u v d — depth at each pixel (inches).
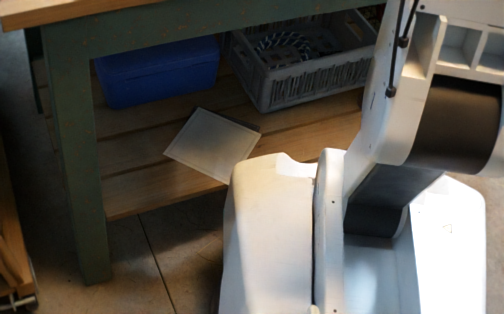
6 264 46.06
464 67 28.82
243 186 48.03
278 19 44.67
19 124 69.43
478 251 46.42
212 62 60.51
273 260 43.92
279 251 44.48
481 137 29.97
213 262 60.74
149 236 61.80
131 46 40.63
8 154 66.36
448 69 28.84
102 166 55.00
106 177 54.69
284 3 43.83
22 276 48.39
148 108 60.42
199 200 65.52
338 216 43.85
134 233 61.81
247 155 57.80
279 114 61.98
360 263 46.42
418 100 28.93
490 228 67.52
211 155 57.28
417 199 45.36
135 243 61.05
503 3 26.55
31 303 51.93
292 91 61.31
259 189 48.01
